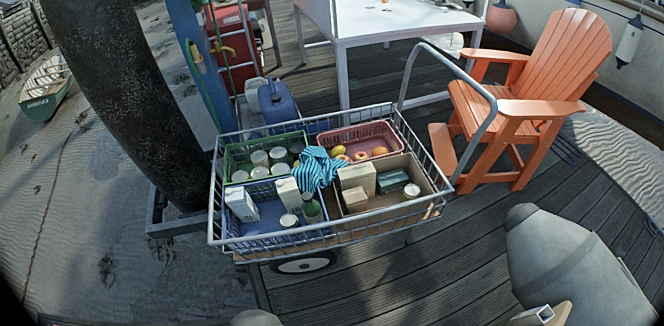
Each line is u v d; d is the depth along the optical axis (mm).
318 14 1380
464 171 1548
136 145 1054
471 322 809
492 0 2311
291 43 3315
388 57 2833
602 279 395
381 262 1123
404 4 1812
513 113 912
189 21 1028
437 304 913
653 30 974
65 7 559
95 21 677
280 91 1441
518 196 1335
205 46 1139
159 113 1091
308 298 983
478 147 1690
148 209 1397
